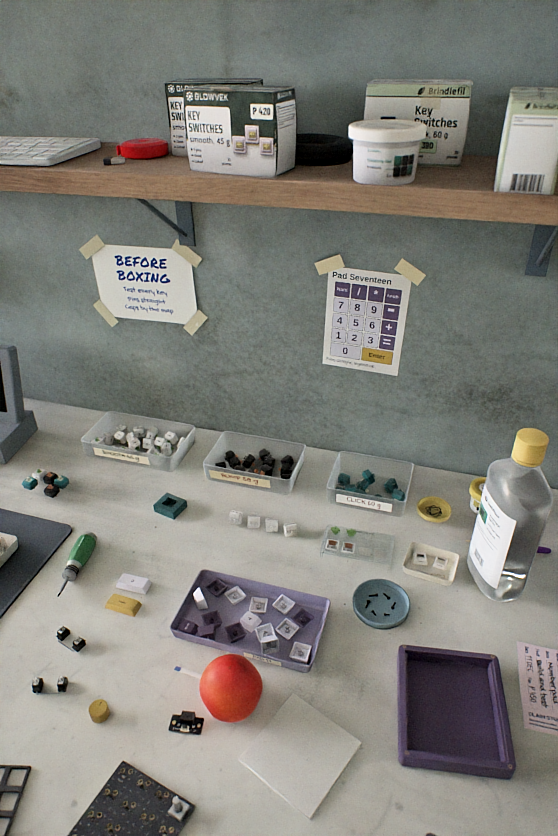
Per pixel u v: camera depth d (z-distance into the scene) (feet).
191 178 1.672
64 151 2.029
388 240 2.214
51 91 2.291
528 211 1.454
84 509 2.517
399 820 1.513
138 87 2.183
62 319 2.910
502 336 2.283
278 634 1.981
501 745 1.623
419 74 1.891
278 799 1.562
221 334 2.673
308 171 1.795
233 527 2.411
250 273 2.463
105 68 2.181
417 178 1.692
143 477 2.686
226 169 1.770
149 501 2.551
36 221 2.642
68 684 1.848
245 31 1.974
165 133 2.248
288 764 1.627
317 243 2.305
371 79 1.940
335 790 1.577
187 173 1.808
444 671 1.849
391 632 1.984
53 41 2.183
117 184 1.751
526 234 2.056
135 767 1.636
